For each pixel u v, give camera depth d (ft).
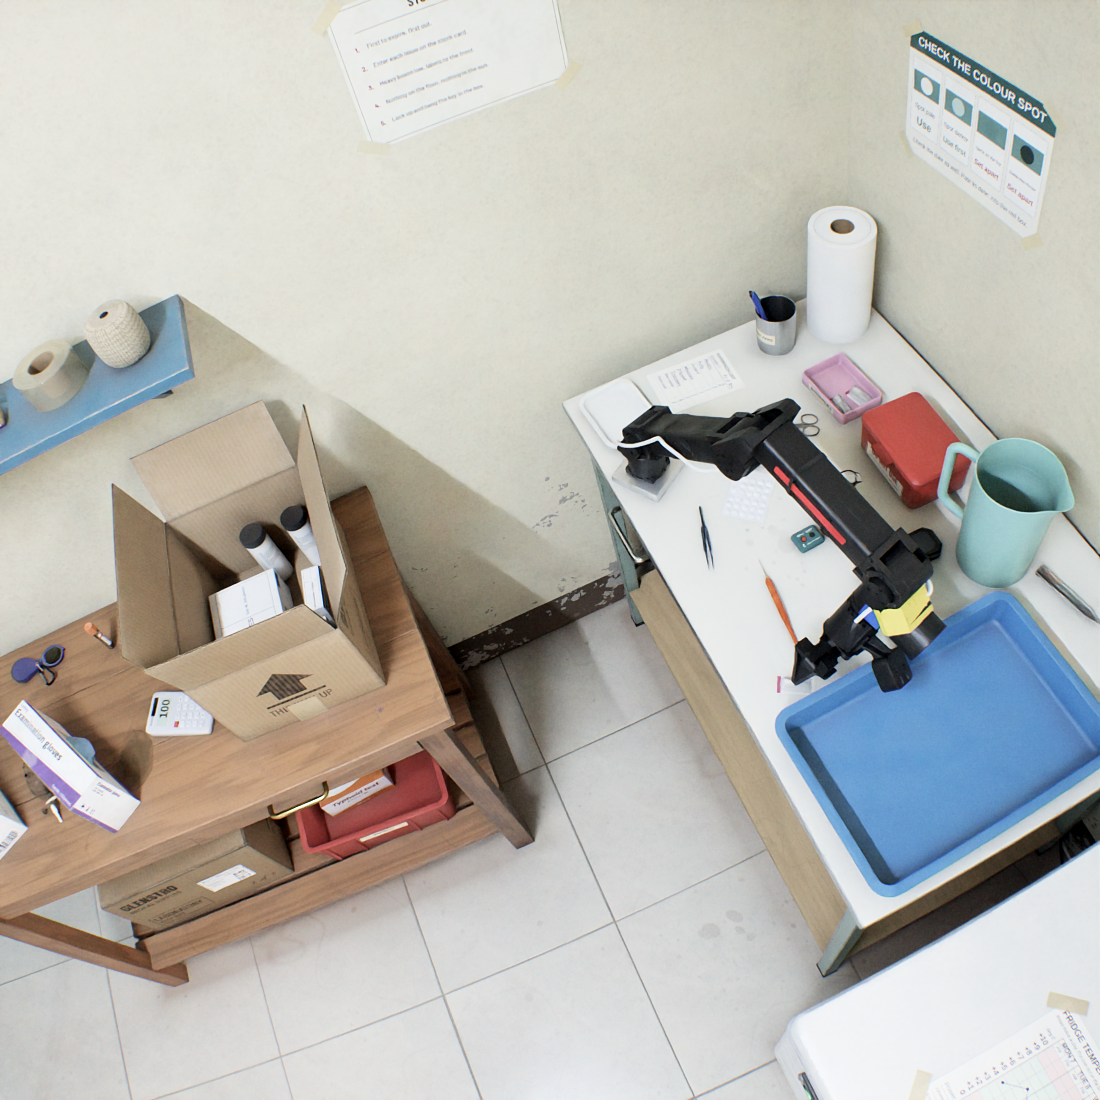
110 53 3.115
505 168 4.222
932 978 3.111
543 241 4.631
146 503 4.880
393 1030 5.923
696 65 4.153
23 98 3.090
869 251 4.709
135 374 3.741
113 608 5.250
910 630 3.474
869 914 3.475
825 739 3.929
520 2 3.605
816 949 5.725
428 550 6.147
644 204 4.687
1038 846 5.276
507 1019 5.845
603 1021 5.727
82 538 4.870
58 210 3.491
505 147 4.135
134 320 3.678
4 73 2.986
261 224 3.949
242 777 4.454
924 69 3.881
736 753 6.076
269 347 4.465
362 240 4.222
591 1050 5.628
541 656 7.418
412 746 4.765
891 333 5.202
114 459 4.571
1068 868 3.219
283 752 4.494
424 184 4.124
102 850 4.347
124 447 4.543
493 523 6.198
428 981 6.089
